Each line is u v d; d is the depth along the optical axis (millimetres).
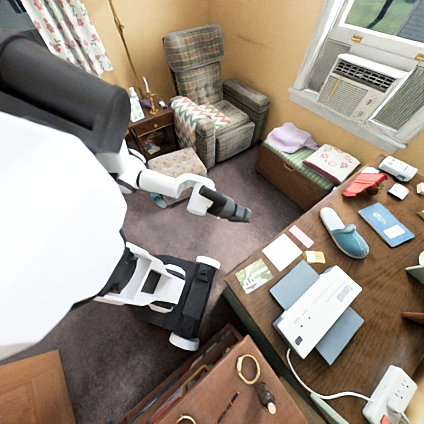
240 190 1833
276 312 600
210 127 1439
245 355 497
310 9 1145
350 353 543
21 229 153
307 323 528
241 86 1791
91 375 1068
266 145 1566
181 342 997
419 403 479
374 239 744
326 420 469
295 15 1226
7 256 146
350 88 1139
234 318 1227
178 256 1460
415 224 783
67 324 1206
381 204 840
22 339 176
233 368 494
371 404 474
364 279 658
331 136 1452
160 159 1508
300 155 1456
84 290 271
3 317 149
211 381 479
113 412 986
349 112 1203
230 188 1847
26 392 851
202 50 1517
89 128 257
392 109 1130
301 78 1396
